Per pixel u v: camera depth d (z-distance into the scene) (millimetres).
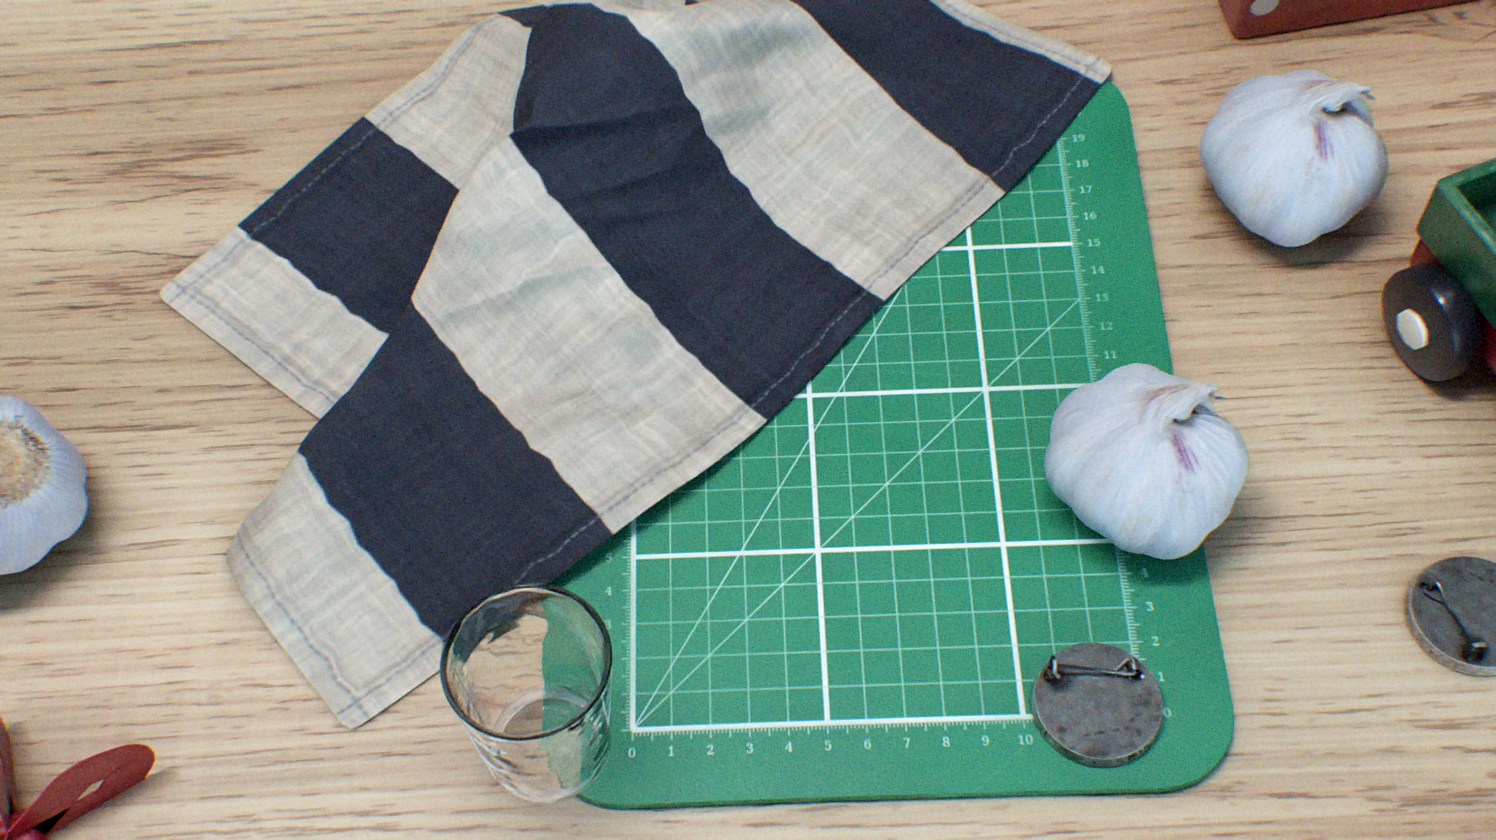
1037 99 609
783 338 564
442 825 494
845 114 595
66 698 516
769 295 572
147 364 570
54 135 616
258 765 504
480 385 554
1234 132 565
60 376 569
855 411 552
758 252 579
